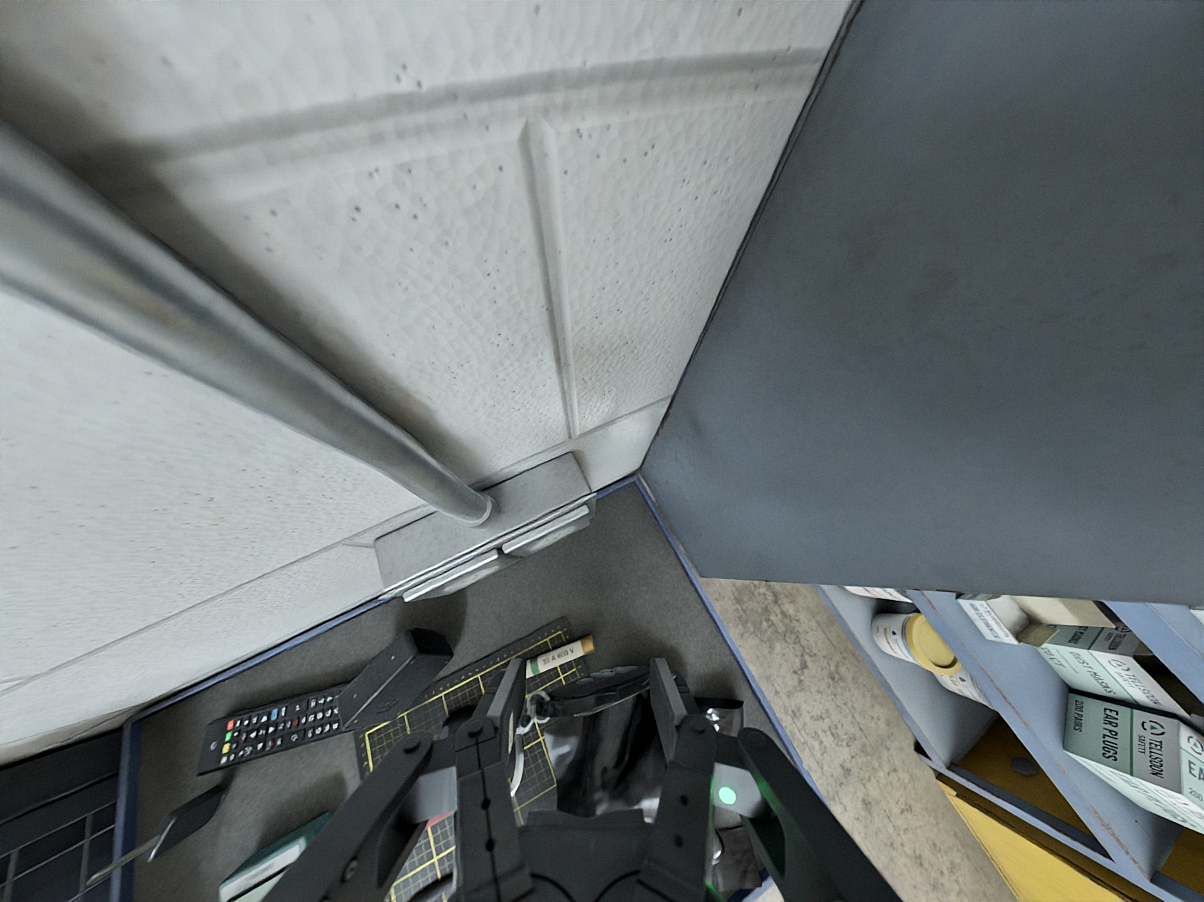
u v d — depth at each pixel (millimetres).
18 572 104
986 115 66
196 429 94
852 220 99
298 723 320
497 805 66
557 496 253
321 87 52
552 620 395
